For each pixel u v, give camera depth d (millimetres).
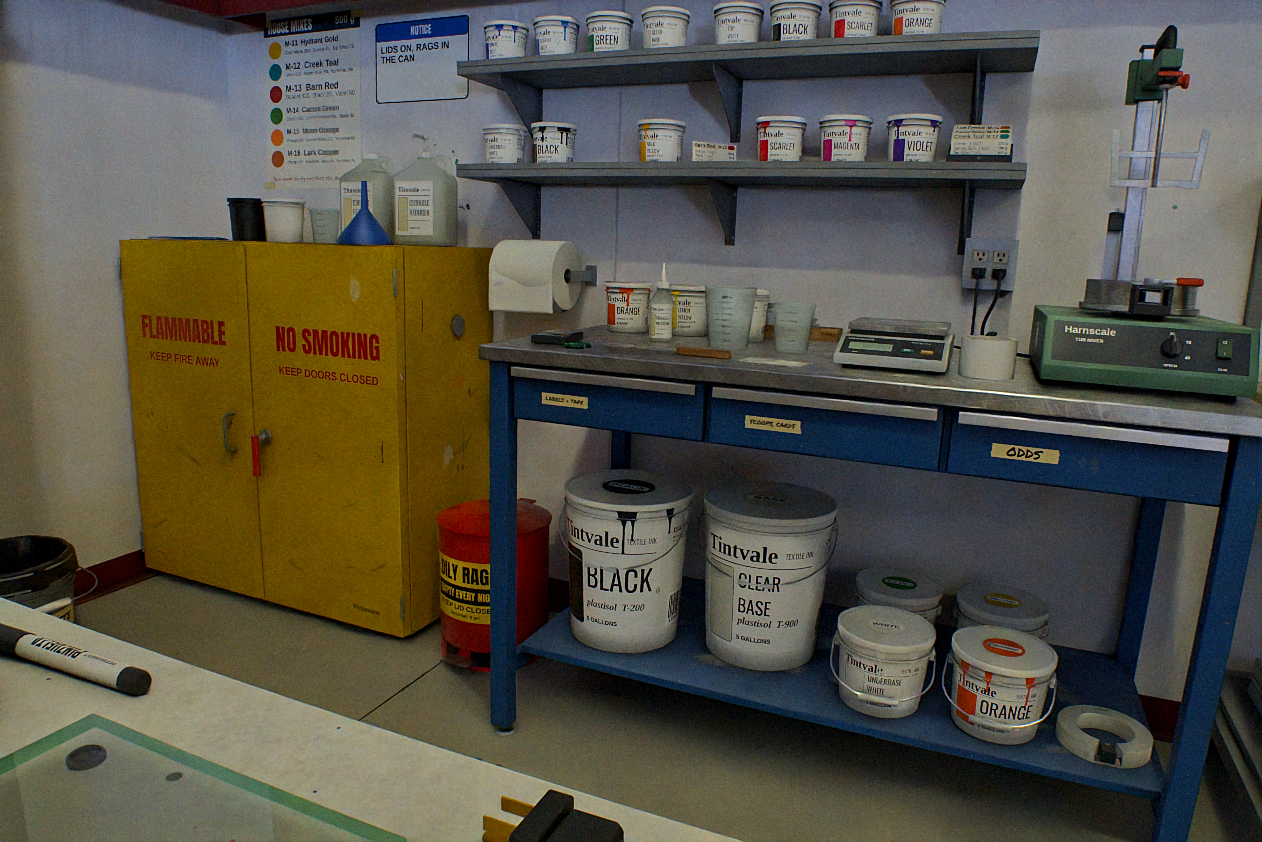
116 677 403
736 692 1785
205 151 2800
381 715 1996
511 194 2318
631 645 1939
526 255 2280
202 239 2563
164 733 375
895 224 2075
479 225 2545
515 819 331
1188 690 1356
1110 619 2028
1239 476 1265
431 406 2329
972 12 1923
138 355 2570
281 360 2331
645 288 2102
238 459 2467
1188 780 1366
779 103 2135
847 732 1999
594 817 300
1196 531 1921
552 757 1860
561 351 1687
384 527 2283
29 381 2341
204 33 2734
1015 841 1619
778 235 2194
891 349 1585
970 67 1890
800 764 1865
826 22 2055
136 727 378
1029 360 1855
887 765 1868
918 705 1752
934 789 1784
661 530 1888
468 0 2431
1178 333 1382
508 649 1892
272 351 2339
